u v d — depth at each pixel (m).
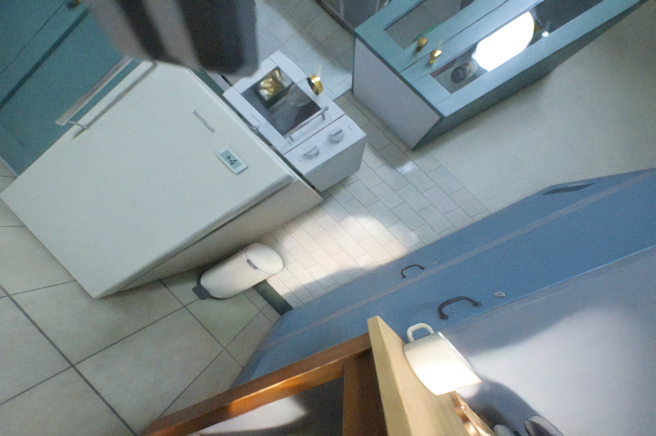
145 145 0.444
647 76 0.757
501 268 0.481
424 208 0.934
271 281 1.100
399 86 0.656
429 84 0.604
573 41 0.544
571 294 0.338
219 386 0.617
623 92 0.774
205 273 0.872
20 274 0.478
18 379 0.373
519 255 0.493
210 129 0.416
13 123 0.543
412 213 0.945
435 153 0.901
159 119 0.431
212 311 0.803
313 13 0.908
